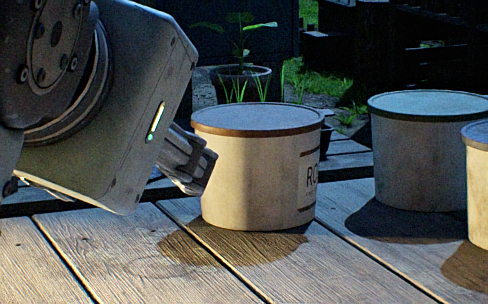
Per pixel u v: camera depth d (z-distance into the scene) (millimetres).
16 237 1461
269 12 3123
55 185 527
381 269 1341
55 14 429
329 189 1642
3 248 1423
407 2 5963
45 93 443
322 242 1432
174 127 599
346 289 1284
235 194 1463
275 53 3154
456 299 1252
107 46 514
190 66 560
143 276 1328
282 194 1463
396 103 1572
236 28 3102
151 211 1557
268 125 1461
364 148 2533
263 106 1563
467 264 1353
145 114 525
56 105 475
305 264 1359
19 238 1457
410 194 1537
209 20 3074
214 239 1446
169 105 552
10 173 445
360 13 6218
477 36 5265
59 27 435
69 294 1278
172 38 523
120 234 1468
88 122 513
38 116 443
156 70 519
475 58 5284
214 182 1475
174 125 598
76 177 511
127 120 513
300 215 1486
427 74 5969
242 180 1455
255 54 3137
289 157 1454
